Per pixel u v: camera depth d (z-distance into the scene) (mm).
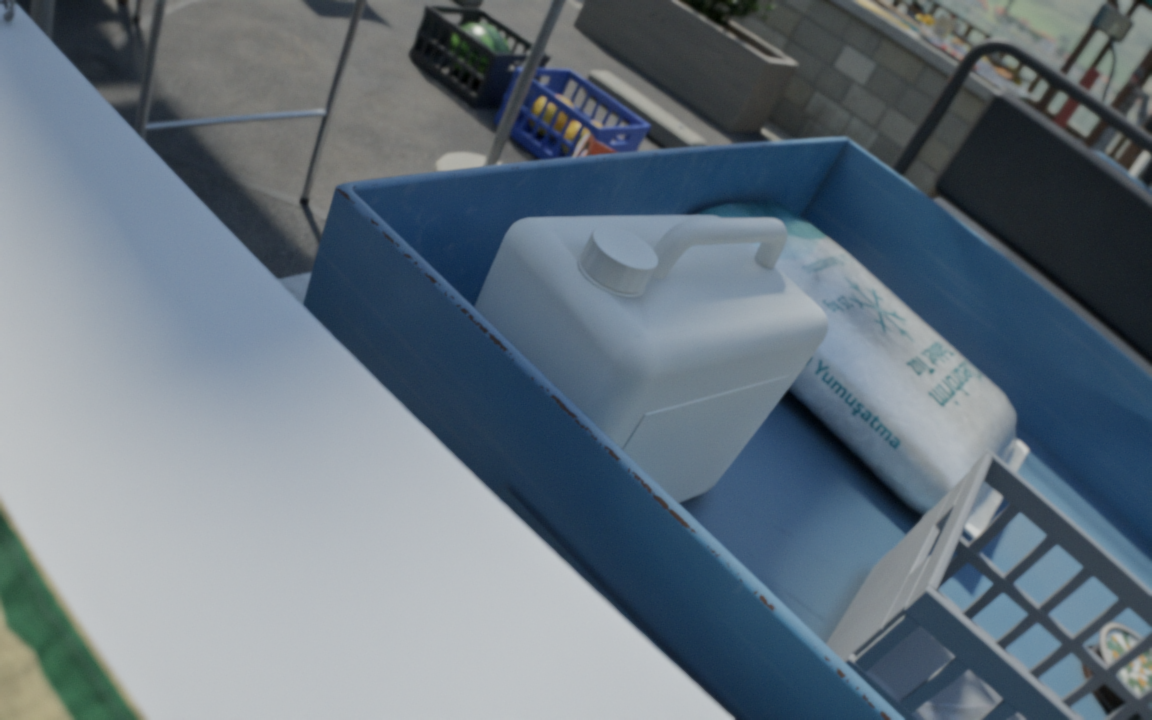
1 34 447
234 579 258
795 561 910
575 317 632
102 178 383
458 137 2596
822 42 4049
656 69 3999
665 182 1072
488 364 592
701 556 515
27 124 391
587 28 4183
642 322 623
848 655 668
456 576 297
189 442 291
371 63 2794
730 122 3830
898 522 1052
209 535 266
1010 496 813
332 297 693
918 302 1518
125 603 235
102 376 295
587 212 976
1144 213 1255
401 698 251
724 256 777
